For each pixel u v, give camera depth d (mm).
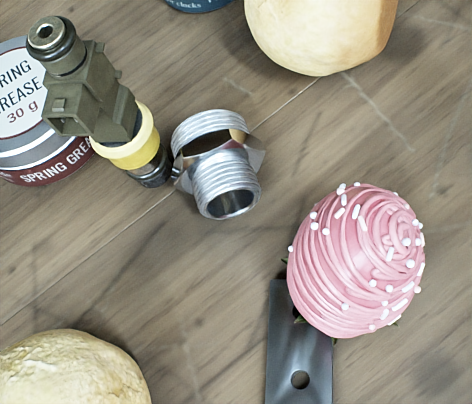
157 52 249
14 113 218
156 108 237
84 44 167
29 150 212
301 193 208
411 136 206
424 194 197
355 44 192
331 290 153
